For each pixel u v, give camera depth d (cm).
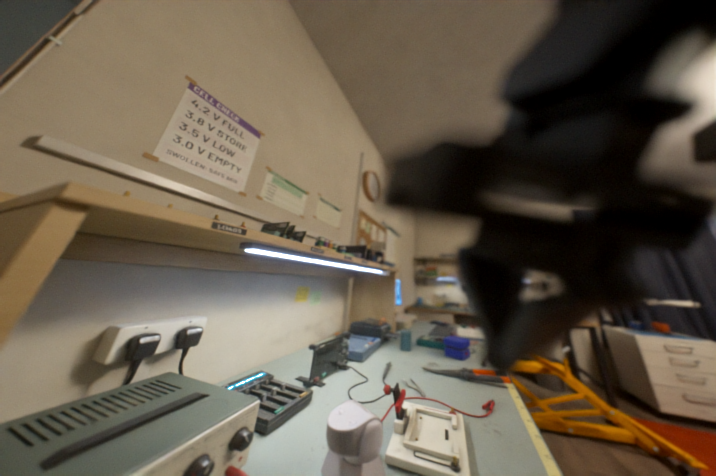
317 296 92.9
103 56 39.2
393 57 108.2
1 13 29.4
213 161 56.0
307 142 93.9
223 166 58.3
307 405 43.9
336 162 116.7
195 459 23.2
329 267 96.1
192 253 46.7
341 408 30.6
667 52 6.1
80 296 35.0
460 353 74.7
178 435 23.6
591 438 127.6
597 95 7.2
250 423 29.6
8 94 30.4
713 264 200.3
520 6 86.3
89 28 37.8
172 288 46.2
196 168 52.1
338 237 113.1
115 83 40.4
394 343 91.2
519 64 8.3
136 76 43.2
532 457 33.1
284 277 76.2
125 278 39.8
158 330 40.5
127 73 42.0
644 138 7.2
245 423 28.9
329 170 109.4
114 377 37.8
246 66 67.5
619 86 6.8
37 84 32.6
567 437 127.5
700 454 118.2
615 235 7.4
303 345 82.8
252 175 66.8
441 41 100.1
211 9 58.4
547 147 8.4
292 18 90.2
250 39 69.6
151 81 45.3
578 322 8.7
